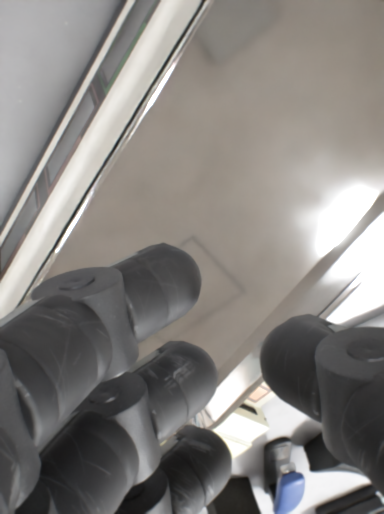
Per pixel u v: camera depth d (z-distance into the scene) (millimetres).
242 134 275
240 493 720
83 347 106
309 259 352
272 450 692
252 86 259
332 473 819
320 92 271
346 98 278
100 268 130
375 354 124
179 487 146
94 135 272
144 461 131
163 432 136
